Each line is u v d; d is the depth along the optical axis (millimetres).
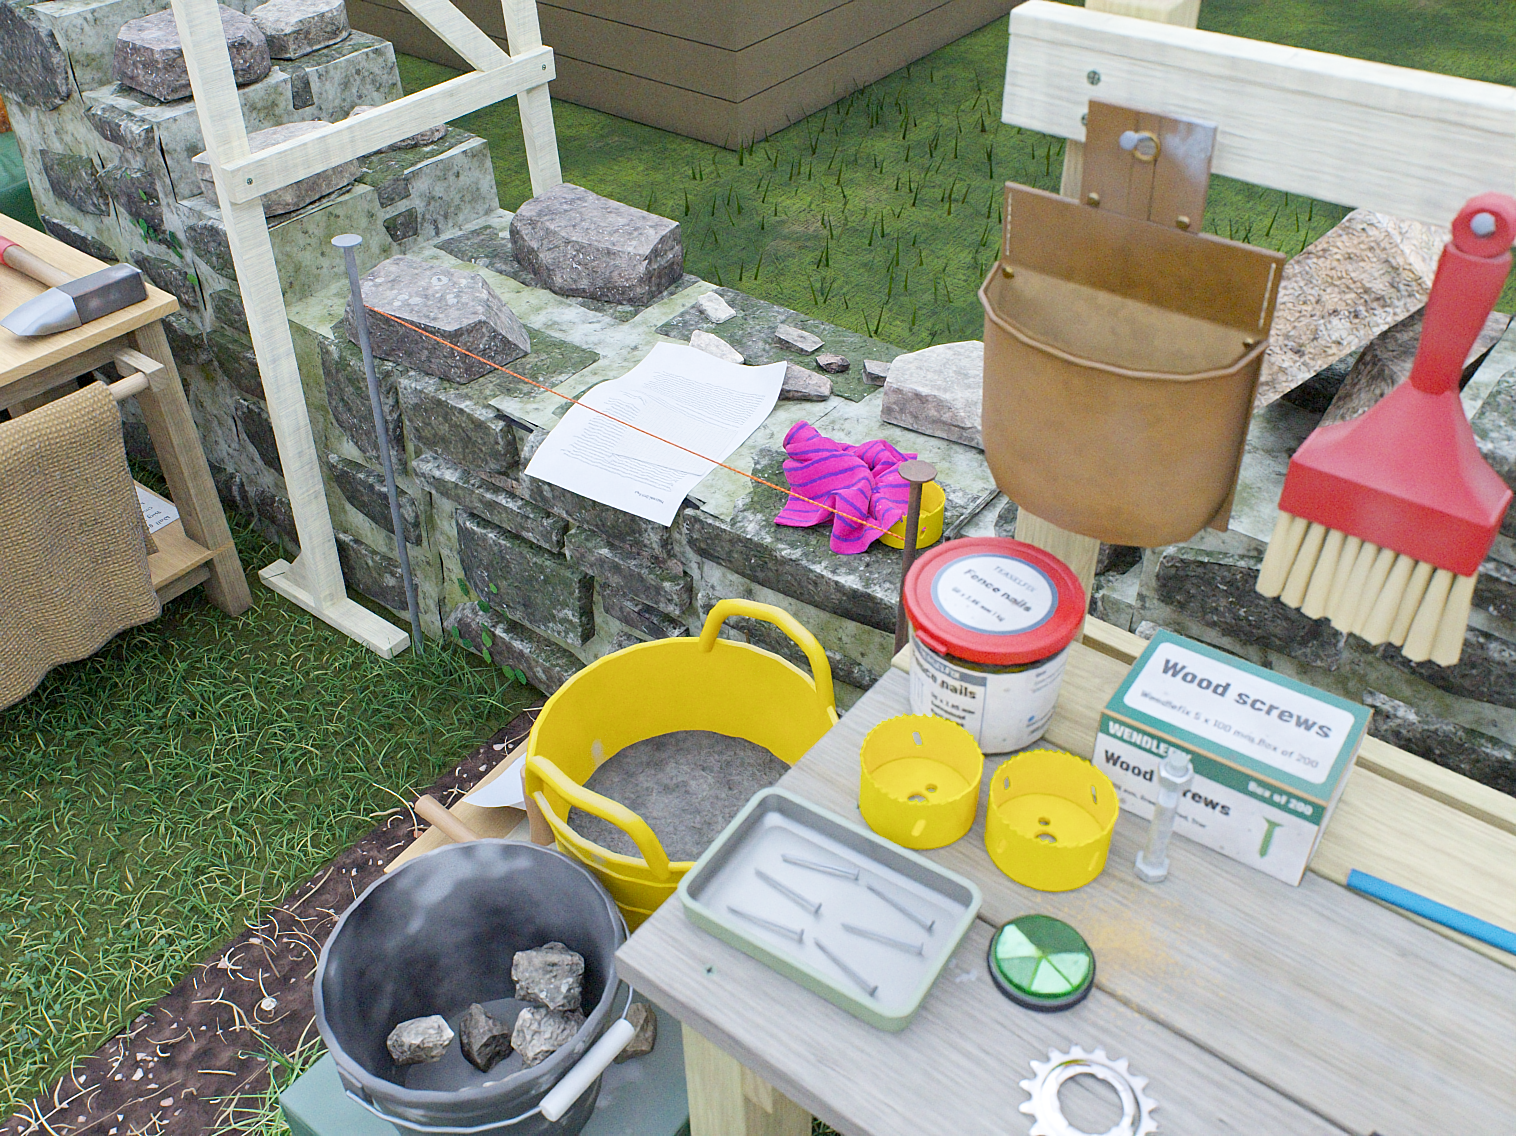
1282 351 1051
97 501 1696
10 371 1617
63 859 1701
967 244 3027
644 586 1599
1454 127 634
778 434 1607
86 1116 1432
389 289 1733
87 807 1753
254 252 1702
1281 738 801
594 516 1600
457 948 1211
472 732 1853
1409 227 1011
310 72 1967
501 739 1853
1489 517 673
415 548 1926
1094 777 830
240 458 2127
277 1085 1445
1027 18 734
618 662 1319
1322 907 798
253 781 1799
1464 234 621
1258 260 714
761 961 765
